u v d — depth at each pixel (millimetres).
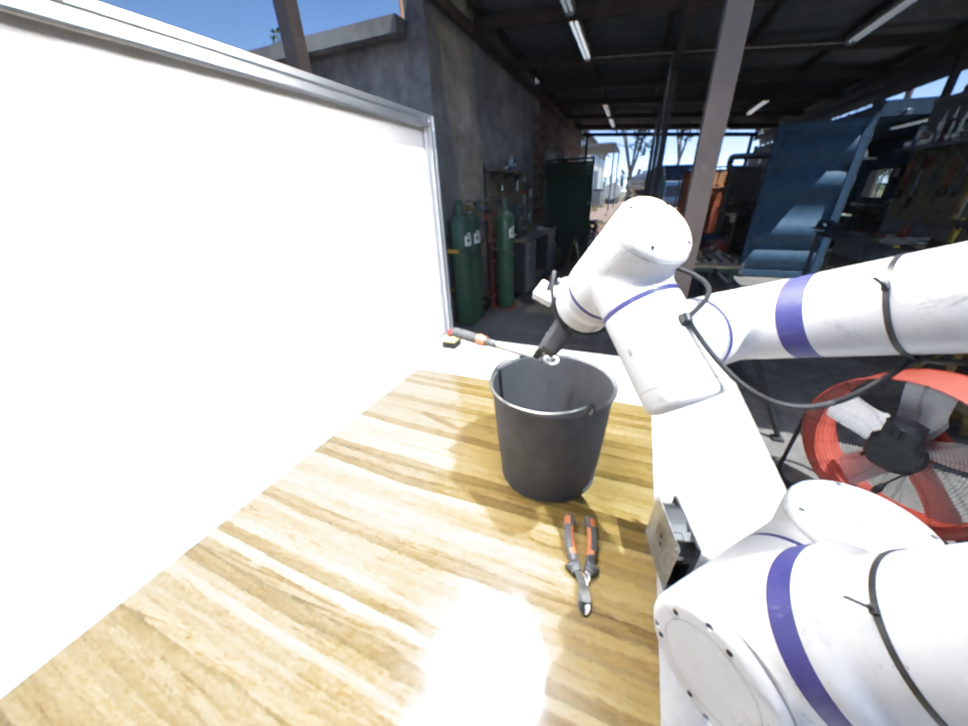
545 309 4559
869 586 257
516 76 4819
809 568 299
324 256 1004
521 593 619
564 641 550
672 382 374
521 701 485
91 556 618
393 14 2795
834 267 6414
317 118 918
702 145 1300
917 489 1382
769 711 298
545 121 6655
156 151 624
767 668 300
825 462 1578
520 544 706
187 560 692
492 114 4353
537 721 466
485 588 628
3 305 491
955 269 269
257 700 493
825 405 329
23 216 496
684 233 391
